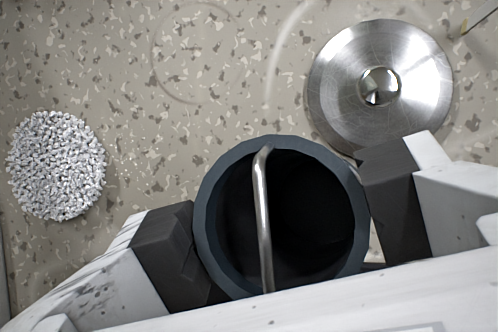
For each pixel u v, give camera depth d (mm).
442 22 201
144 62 242
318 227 156
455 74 202
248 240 114
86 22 249
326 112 211
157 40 239
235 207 110
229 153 88
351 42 205
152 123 244
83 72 252
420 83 198
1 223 278
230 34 228
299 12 217
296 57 220
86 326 75
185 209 91
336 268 96
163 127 243
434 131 201
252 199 125
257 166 75
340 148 213
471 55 199
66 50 254
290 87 222
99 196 257
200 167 239
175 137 241
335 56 207
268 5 221
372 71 186
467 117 202
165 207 94
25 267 276
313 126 221
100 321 77
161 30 237
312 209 157
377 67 185
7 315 276
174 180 244
